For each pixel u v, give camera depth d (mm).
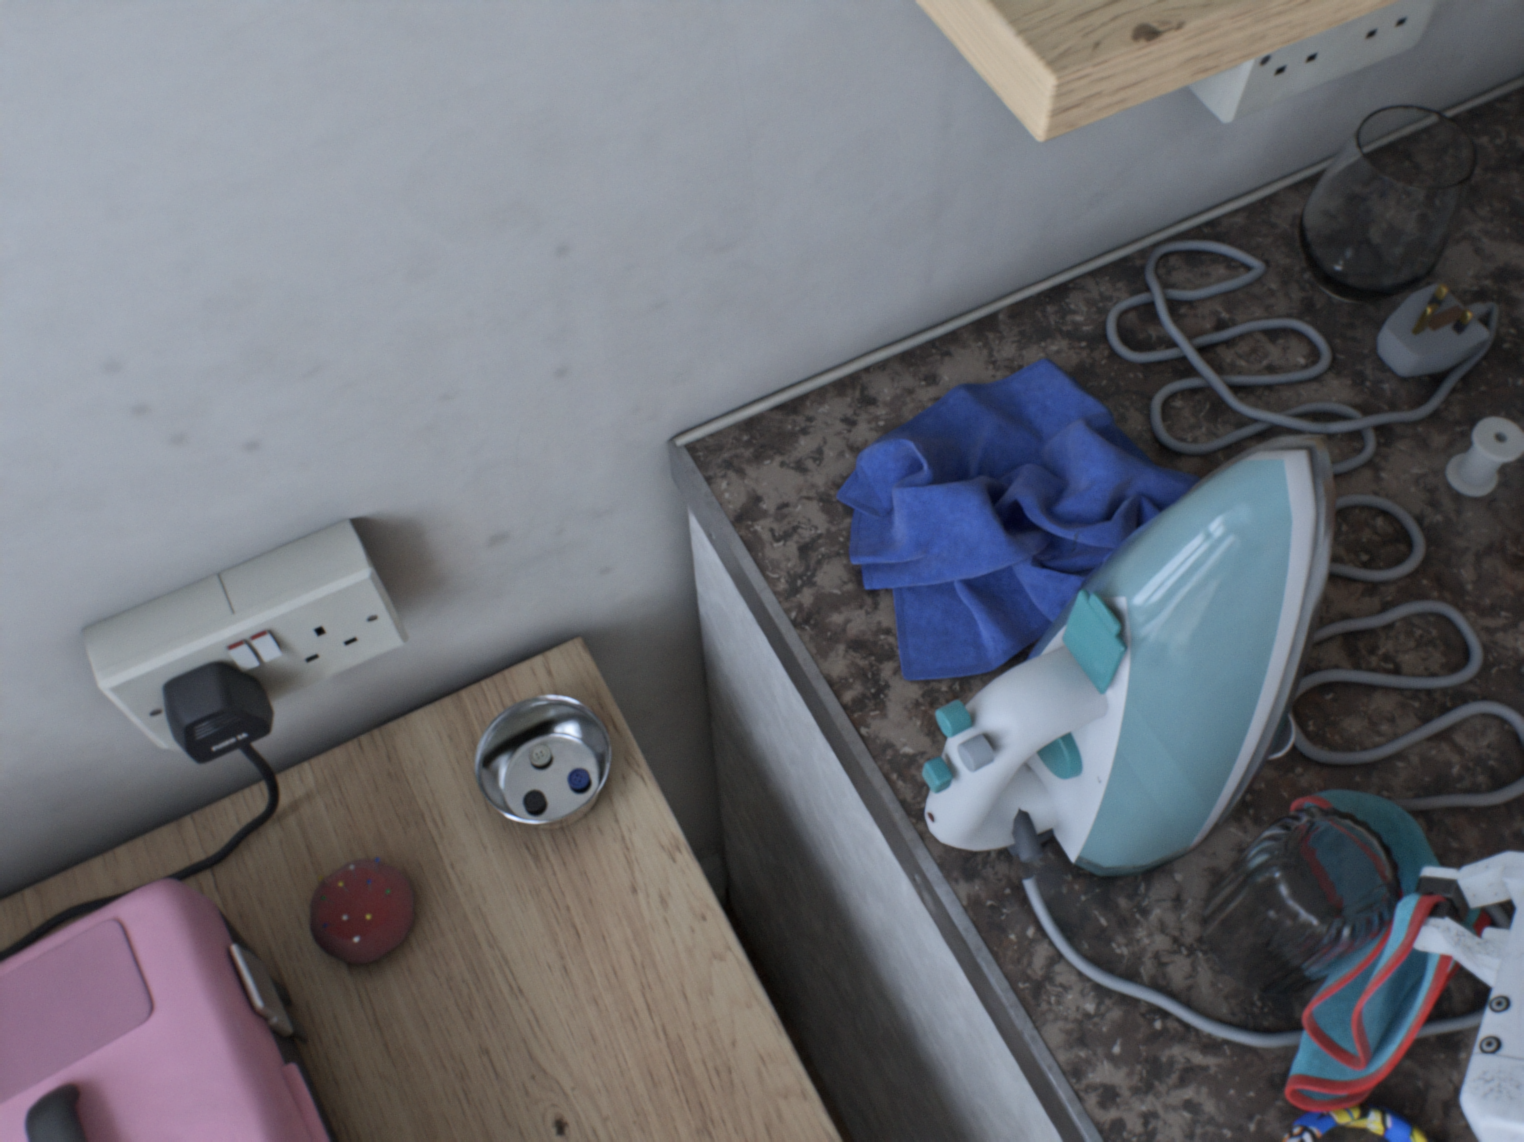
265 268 583
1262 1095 648
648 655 1045
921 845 706
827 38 638
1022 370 852
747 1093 798
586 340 722
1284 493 493
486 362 698
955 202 785
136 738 805
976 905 692
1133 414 846
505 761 894
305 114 535
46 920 843
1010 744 560
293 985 825
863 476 800
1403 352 845
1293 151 926
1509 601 783
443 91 557
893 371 861
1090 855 680
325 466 700
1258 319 885
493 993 824
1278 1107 646
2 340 548
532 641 942
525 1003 822
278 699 846
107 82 486
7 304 536
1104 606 522
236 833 858
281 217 567
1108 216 876
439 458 739
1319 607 534
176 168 526
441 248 623
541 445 774
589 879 860
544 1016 818
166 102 503
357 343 644
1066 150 798
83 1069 668
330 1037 811
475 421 730
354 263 605
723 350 788
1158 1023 664
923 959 794
